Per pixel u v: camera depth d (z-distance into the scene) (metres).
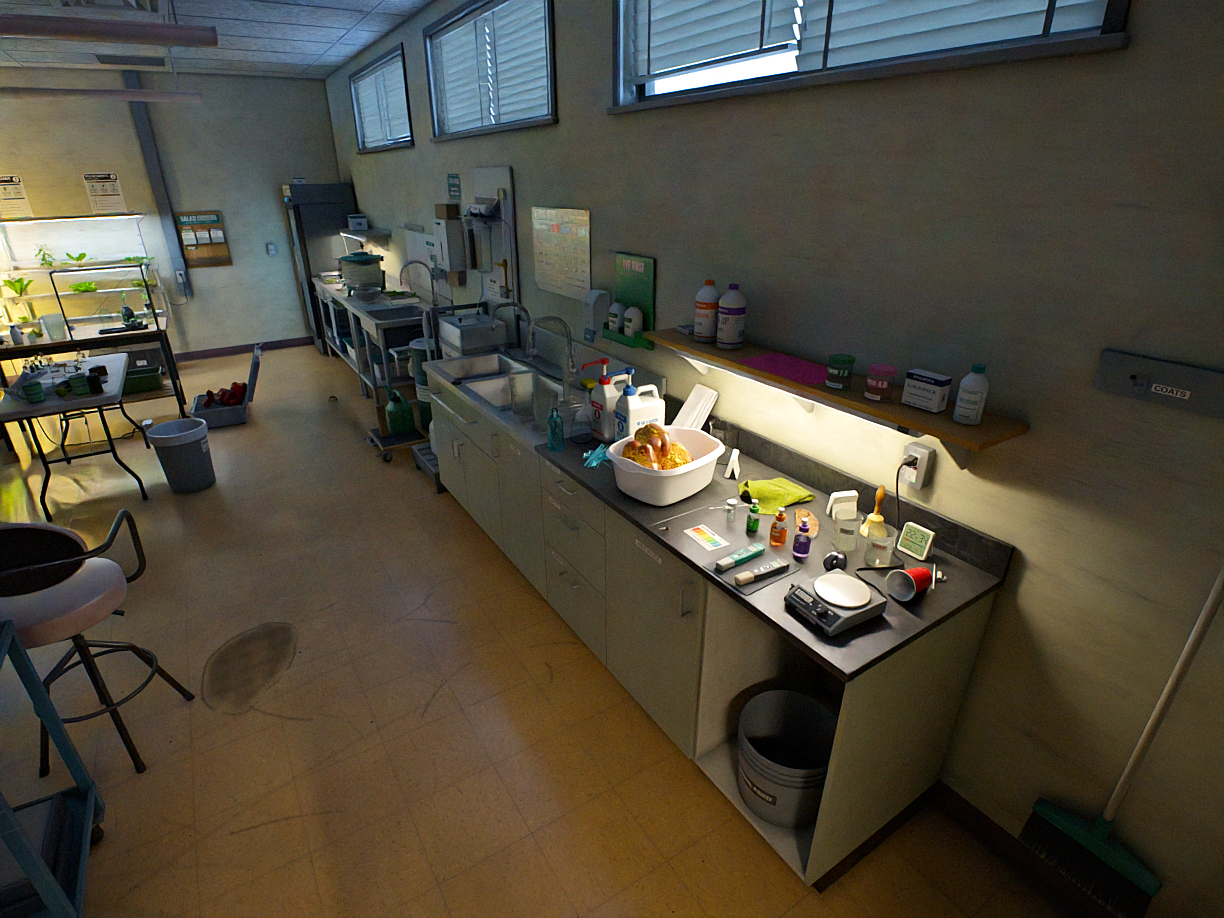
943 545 1.796
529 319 3.630
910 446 1.793
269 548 3.493
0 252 5.964
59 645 2.746
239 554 3.436
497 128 3.541
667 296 2.647
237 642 2.778
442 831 1.968
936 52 1.610
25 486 4.207
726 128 2.156
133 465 4.519
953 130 1.532
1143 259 1.272
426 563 3.358
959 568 1.719
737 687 2.060
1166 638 1.387
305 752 2.241
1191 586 1.326
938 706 1.762
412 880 1.825
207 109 6.466
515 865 1.869
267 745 2.267
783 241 2.062
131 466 4.503
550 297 3.538
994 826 1.870
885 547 1.694
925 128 1.588
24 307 6.156
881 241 1.767
